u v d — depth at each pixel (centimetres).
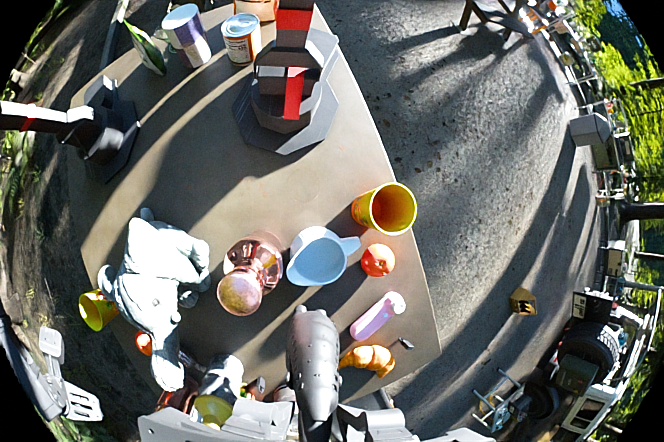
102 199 35.3
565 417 97.4
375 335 50.2
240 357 43.7
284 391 43.2
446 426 181.3
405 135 153.5
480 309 175.2
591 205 251.1
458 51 166.0
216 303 42.6
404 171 153.8
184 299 37.6
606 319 81.9
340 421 12.6
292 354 18.5
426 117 157.2
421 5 157.7
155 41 35.4
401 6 152.6
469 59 169.1
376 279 49.7
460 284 167.8
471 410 189.0
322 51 40.2
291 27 22.2
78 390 9.3
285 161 45.0
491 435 219.0
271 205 44.7
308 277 43.6
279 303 45.4
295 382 15.2
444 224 162.0
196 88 39.9
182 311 40.8
